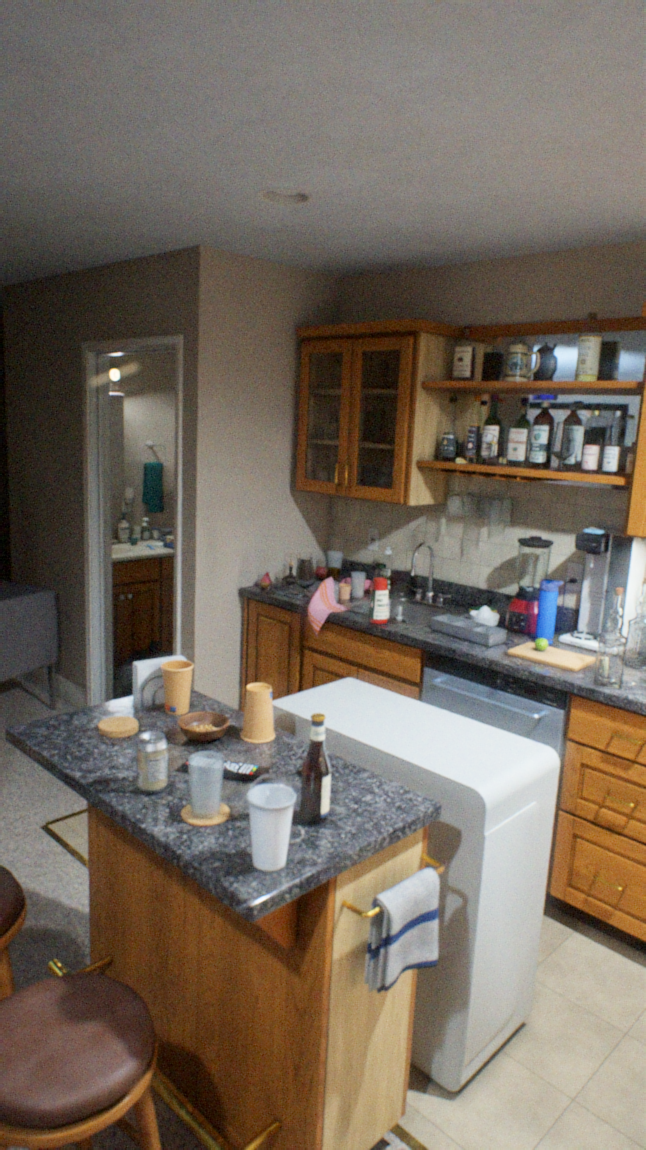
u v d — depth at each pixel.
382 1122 1.781
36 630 4.254
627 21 1.360
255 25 1.437
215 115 1.877
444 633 3.095
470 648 2.901
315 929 1.528
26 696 4.672
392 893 1.531
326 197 2.520
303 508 4.012
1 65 1.655
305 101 1.770
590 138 1.907
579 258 3.037
